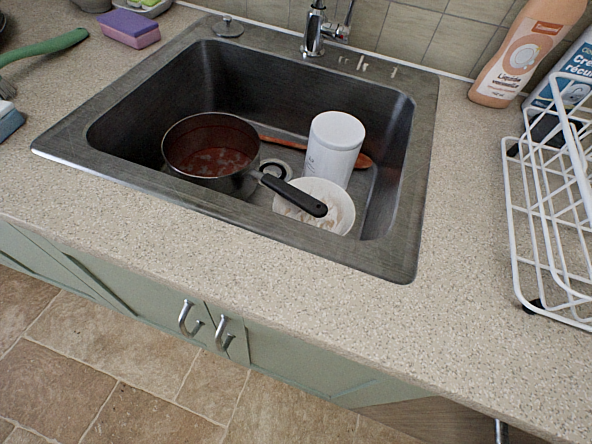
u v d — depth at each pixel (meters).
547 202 0.435
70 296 1.184
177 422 0.986
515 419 0.277
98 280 0.720
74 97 0.472
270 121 0.724
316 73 0.601
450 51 0.587
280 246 0.353
